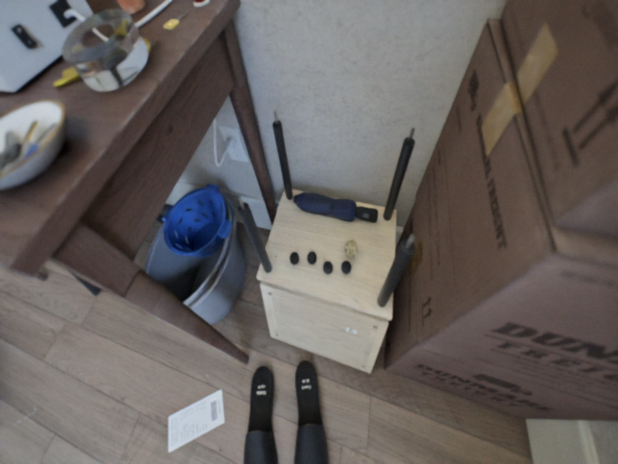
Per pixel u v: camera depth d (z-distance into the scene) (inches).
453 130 17.09
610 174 6.14
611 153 6.18
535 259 8.15
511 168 10.03
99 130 10.73
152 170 13.87
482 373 19.54
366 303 23.00
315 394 29.39
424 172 24.84
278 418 29.53
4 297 41.79
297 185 32.60
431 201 19.97
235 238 34.48
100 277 11.40
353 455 27.18
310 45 19.43
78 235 10.24
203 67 16.85
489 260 10.77
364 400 29.50
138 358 34.63
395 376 30.37
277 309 28.89
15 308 40.54
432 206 19.55
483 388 22.82
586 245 7.33
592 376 13.49
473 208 12.81
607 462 19.27
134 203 13.03
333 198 27.18
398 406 28.90
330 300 23.65
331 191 31.36
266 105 24.87
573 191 7.12
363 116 22.45
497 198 10.74
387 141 23.57
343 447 27.60
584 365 12.80
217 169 35.59
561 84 8.17
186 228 33.94
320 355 32.39
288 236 27.44
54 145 9.33
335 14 17.42
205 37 15.09
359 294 23.47
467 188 13.82
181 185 41.15
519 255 8.92
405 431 27.71
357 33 17.85
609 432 19.41
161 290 15.33
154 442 29.66
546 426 24.46
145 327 36.69
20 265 8.01
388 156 24.78
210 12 15.96
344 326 26.27
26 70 13.24
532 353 13.64
